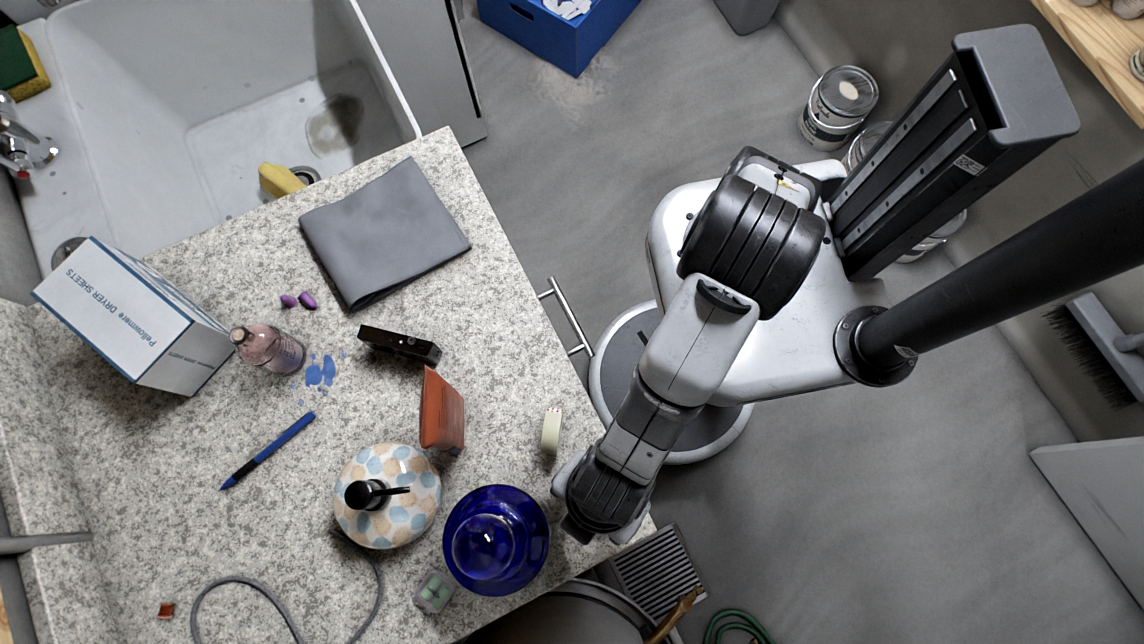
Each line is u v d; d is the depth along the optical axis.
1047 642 1.507
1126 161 1.211
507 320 0.770
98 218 0.871
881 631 1.513
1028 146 0.437
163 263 0.789
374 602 0.681
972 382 1.681
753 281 0.341
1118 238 0.327
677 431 0.388
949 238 1.739
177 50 1.106
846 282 0.658
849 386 1.678
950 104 0.463
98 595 0.671
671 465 1.531
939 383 1.680
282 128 1.264
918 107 0.500
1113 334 1.365
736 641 1.506
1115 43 1.027
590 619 1.094
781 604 1.529
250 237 0.799
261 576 0.689
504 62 1.957
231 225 0.804
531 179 1.846
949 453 1.630
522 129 1.892
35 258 0.861
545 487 0.715
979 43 0.449
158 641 0.670
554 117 1.904
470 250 0.795
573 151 1.872
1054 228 0.364
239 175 1.235
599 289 1.752
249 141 1.256
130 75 1.105
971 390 1.675
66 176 0.888
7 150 0.828
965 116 0.453
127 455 0.724
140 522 0.704
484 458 0.724
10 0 0.955
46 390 0.738
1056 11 1.044
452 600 0.682
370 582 0.687
